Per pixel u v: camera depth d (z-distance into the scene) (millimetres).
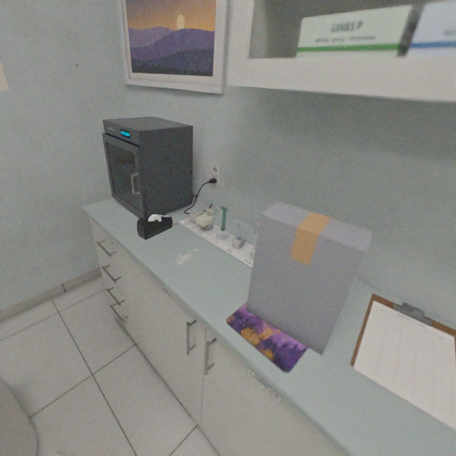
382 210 828
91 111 1624
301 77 595
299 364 642
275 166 1064
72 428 1222
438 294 791
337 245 528
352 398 579
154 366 1368
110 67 1605
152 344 1269
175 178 1246
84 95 1562
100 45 1522
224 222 1089
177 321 953
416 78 455
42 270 1789
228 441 965
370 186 831
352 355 670
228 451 997
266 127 1037
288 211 635
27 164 1490
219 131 1226
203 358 892
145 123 1186
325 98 845
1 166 1408
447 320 795
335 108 833
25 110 1390
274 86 648
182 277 899
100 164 1795
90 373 1449
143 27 1363
